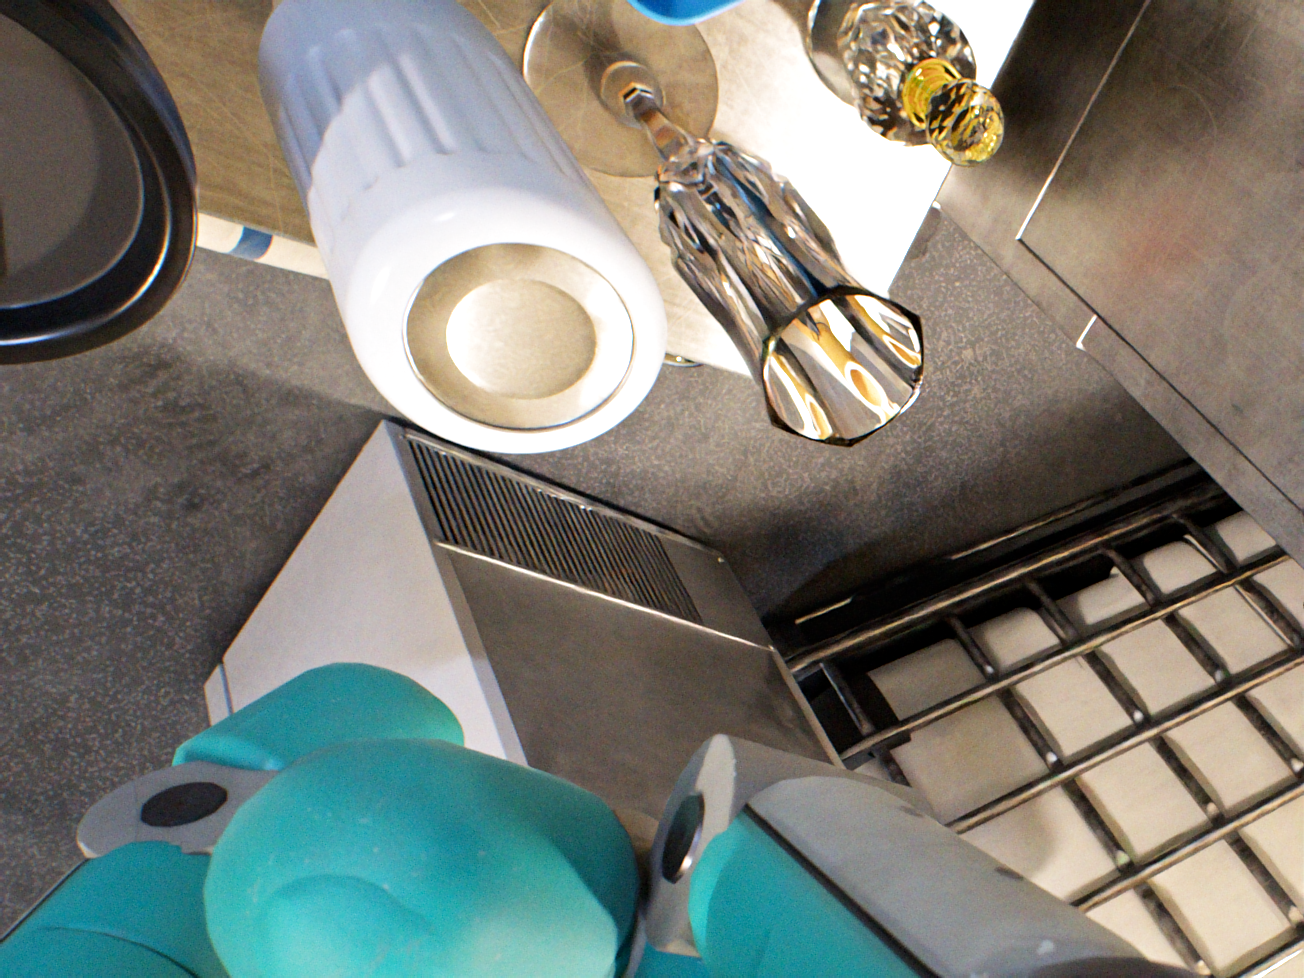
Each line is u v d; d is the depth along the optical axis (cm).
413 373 26.2
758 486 168.1
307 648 128.8
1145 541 213.0
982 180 102.3
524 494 141.1
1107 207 91.8
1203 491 208.8
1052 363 182.1
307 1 30.7
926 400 173.6
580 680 120.0
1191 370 85.4
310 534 134.7
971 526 198.7
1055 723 180.3
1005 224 100.0
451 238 24.6
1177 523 208.1
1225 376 83.2
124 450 120.5
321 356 124.3
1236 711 182.4
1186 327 85.8
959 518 195.7
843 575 190.4
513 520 137.7
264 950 8.2
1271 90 81.5
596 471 152.1
